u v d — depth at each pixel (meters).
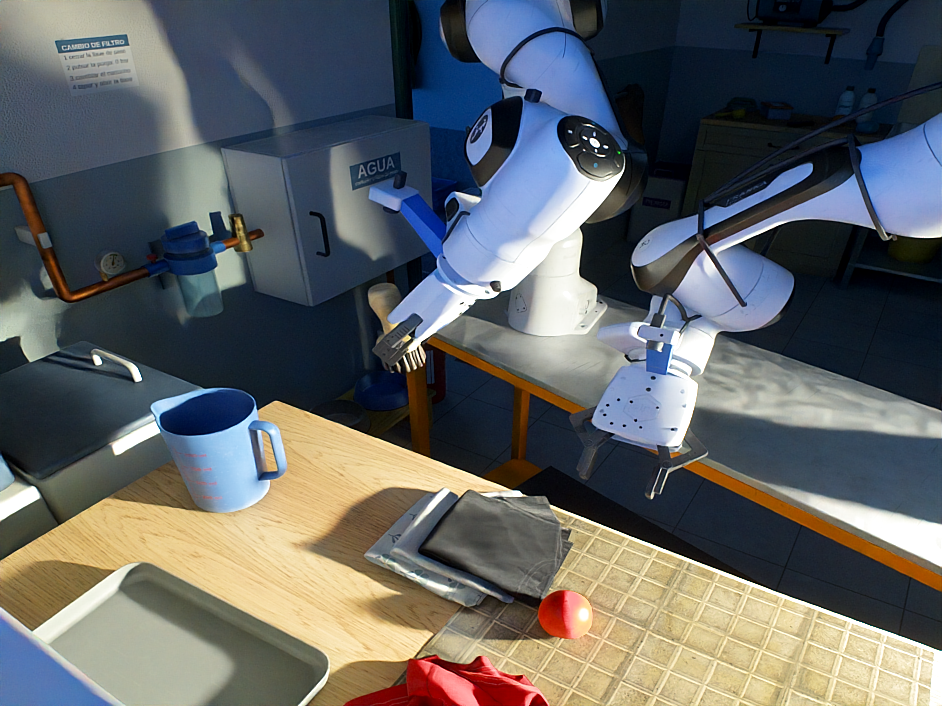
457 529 0.842
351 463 0.995
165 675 0.688
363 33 1.847
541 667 0.703
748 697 0.669
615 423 0.786
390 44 1.948
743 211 0.646
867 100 3.338
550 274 1.239
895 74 3.302
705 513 2.044
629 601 0.777
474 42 0.758
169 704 0.659
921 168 0.544
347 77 1.858
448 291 0.663
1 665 0.208
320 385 2.229
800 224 3.513
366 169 1.744
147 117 1.429
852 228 3.399
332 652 0.719
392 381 2.339
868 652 0.712
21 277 1.330
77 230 1.393
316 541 0.859
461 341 1.289
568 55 0.731
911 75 3.269
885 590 1.779
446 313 0.680
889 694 0.668
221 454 0.835
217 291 1.614
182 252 1.475
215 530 0.877
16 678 0.204
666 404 0.780
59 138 1.294
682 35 3.719
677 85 3.878
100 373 1.182
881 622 1.688
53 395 1.120
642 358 0.818
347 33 1.801
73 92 1.282
